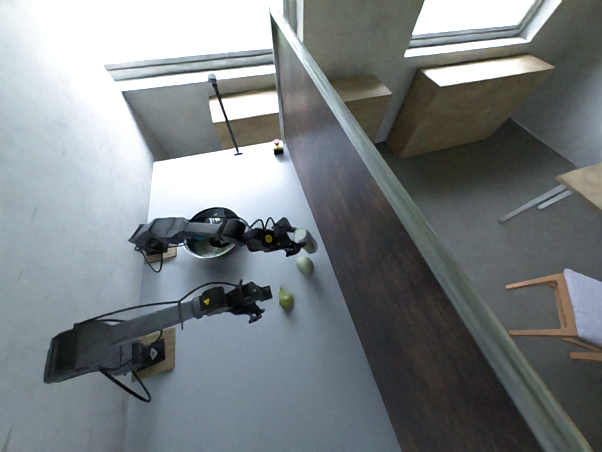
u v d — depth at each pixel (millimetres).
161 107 1510
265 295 607
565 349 1493
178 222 651
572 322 1199
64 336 391
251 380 707
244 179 1178
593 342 1114
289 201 1109
